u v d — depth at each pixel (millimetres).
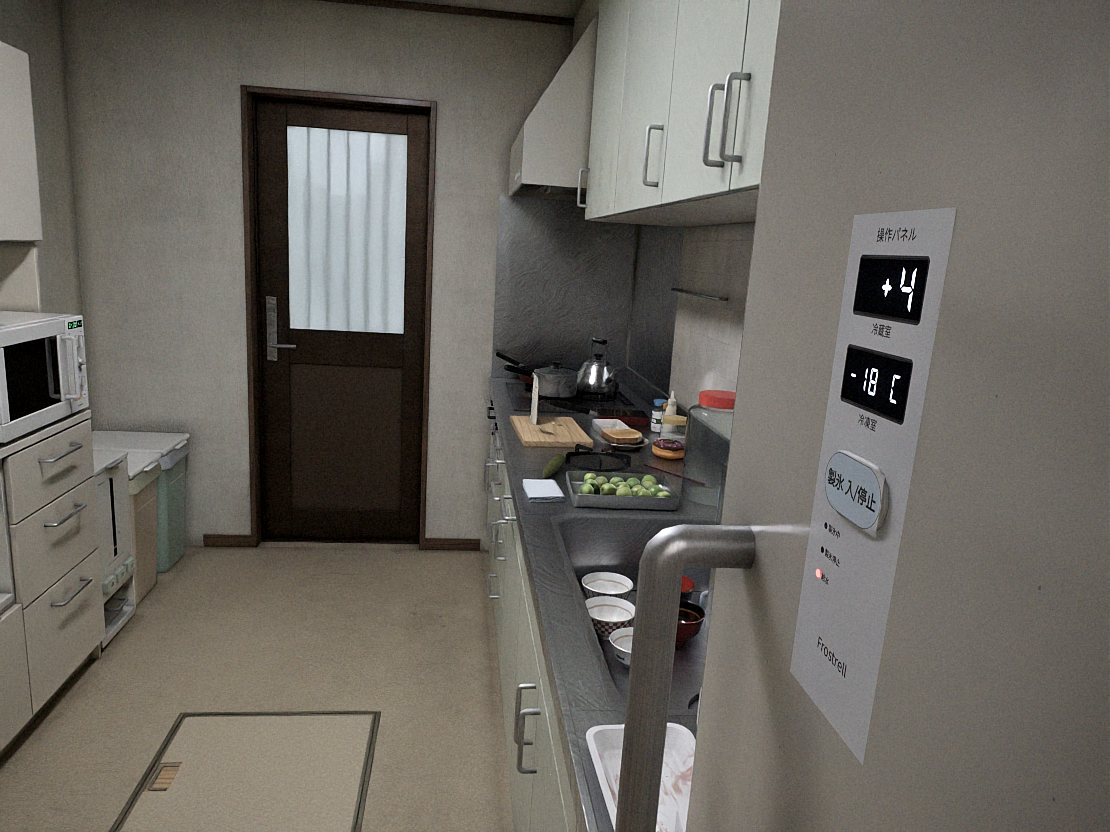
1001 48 172
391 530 3852
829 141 252
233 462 3583
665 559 298
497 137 3396
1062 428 151
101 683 2516
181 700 2453
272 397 3642
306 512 3783
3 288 2363
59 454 2302
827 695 240
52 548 2280
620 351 3667
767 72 1134
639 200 1926
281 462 3715
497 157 3415
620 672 1494
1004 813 163
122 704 2413
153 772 2121
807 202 267
